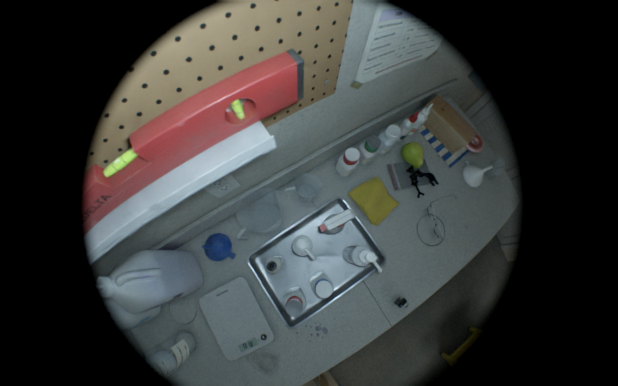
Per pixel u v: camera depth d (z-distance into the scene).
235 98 0.167
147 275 0.370
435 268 0.607
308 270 0.603
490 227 0.636
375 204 0.621
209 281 0.597
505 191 0.667
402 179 0.673
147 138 0.151
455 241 0.626
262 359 0.547
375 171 0.679
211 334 0.561
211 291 0.574
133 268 0.373
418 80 0.536
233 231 0.631
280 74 0.170
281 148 0.472
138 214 0.176
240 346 0.539
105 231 0.185
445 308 1.395
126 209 0.191
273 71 0.166
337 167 0.655
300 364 0.544
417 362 1.305
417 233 0.632
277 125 0.383
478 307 1.387
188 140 0.178
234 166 0.202
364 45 0.302
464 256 0.614
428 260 0.612
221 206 0.557
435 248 0.621
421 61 0.440
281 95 0.195
